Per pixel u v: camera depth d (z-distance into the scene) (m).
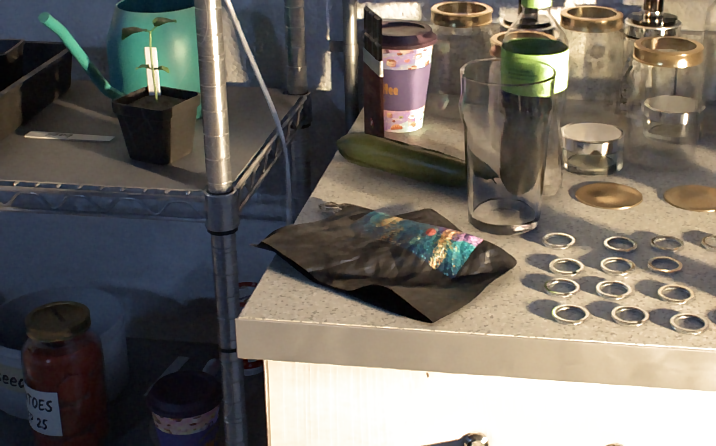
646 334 0.908
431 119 1.383
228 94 1.463
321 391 0.972
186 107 1.231
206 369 1.517
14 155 1.259
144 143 1.227
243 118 1.378
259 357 0.937
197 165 1.235
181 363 1.581
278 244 1.008
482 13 1.338
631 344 0.894
